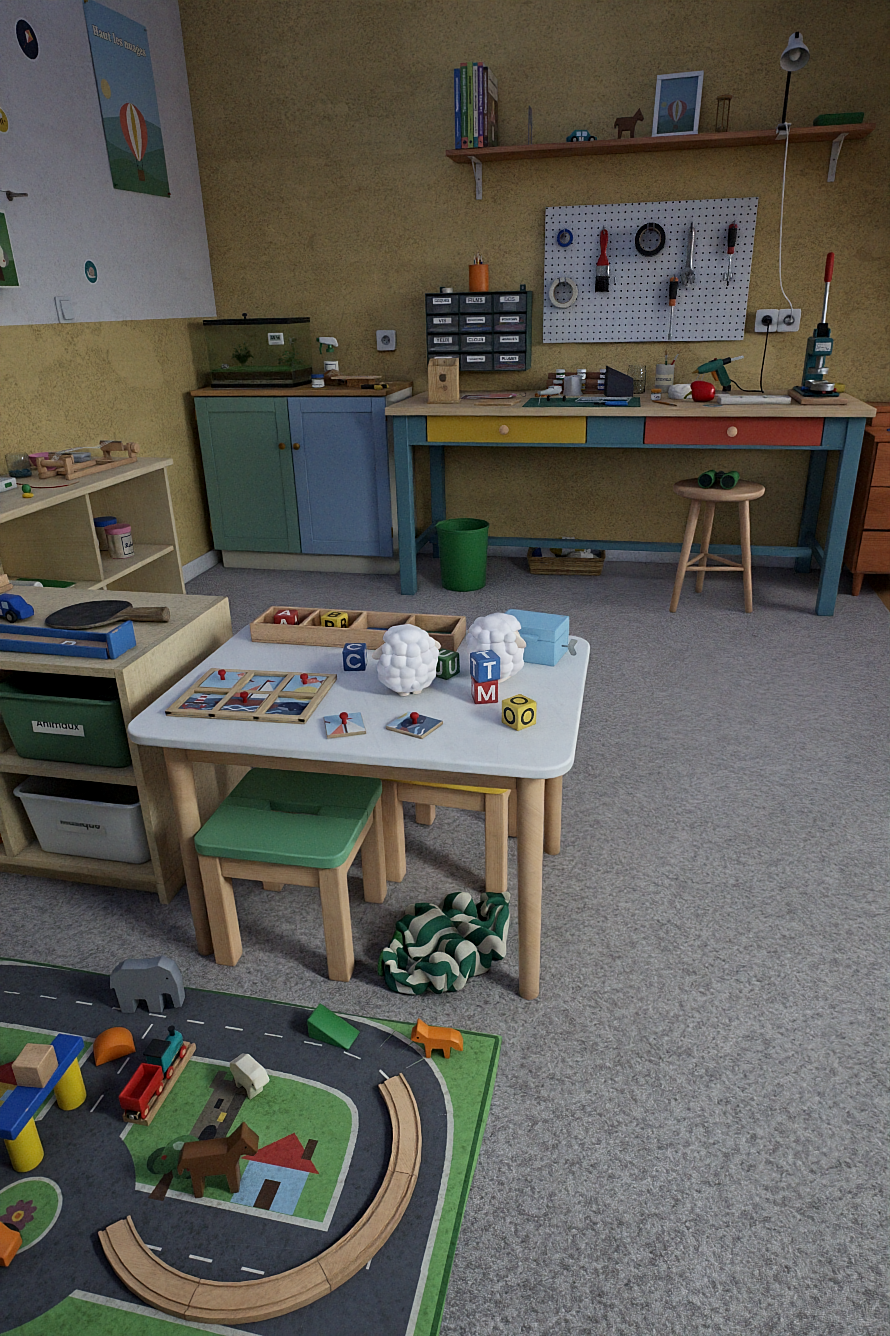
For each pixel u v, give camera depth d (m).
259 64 3.390
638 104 3.167
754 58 3.037
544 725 1.336
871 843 1.837
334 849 1.402
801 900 1.669
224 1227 1.095
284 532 3.724
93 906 1.702
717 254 3.282
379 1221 1.086
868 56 2.965
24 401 2.689
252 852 1.408
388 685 1.437
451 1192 1.132
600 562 3.612
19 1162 1.163
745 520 3.067
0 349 2.576
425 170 3.410
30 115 2.632
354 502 3.598
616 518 3.792
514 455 3.781
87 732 1.594
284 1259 1.057
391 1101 1.252
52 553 2.560
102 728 1.581
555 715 1.367
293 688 1.462
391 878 1.748
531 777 1.223
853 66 2.985
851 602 3.268
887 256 3.184
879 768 2.125
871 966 1.502
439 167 3.394
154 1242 1.080
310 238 3.608
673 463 3.646
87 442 3.005
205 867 1.453
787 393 3.240
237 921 1.534
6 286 2.509
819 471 3.451
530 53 3.177
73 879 1.775
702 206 3.230
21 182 2.614
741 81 3.071
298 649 1.655
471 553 3.424
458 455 3.836
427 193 3.441
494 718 1.362
